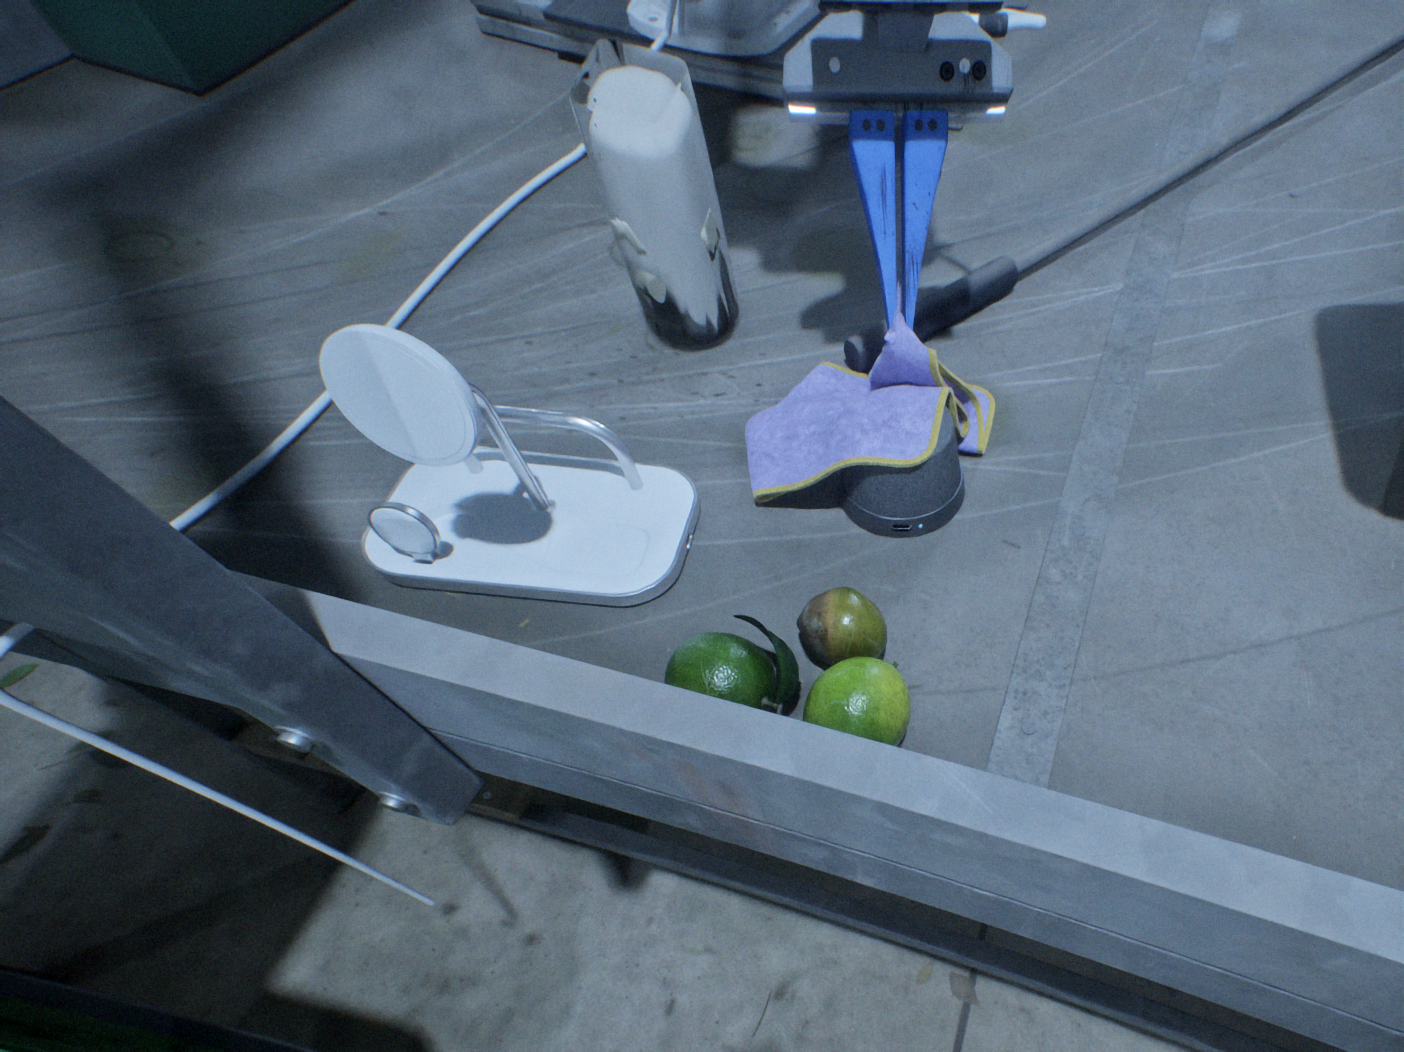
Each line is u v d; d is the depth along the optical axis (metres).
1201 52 0.775
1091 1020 0.983
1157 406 0.534
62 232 0.641
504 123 0.744
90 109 0.729
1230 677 0.418
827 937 1.042
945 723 0.407
